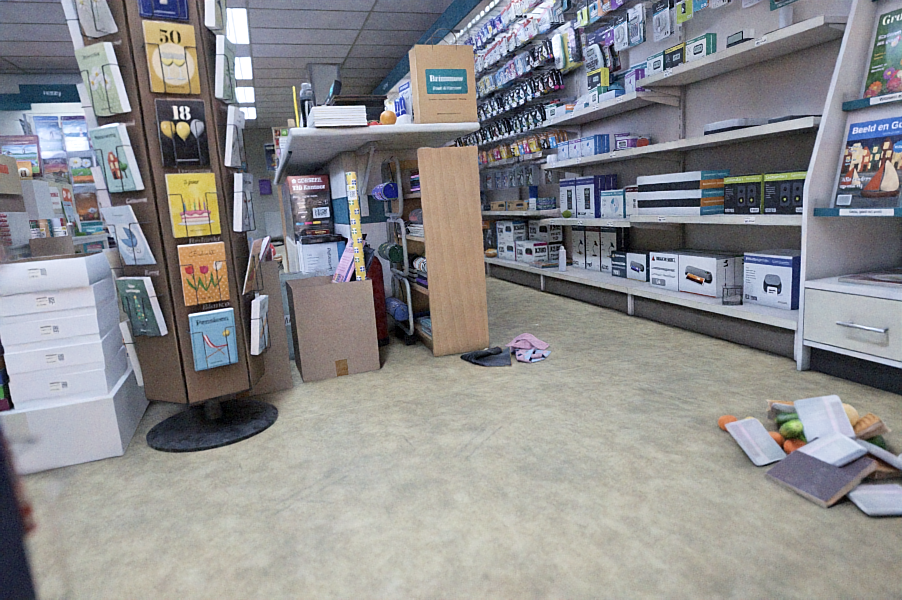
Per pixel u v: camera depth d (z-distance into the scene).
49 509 0.375
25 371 1.637
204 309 1.715
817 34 2.110
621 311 3.241
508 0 4.790
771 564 1.037
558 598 0.990
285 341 2.248
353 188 2.314
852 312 1.835
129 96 1.573
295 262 3.637
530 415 1.817
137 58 1.549
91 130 1.589
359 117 2.286
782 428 1.439
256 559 1.166
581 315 3.213
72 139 5.570
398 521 1.267
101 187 1.702
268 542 1.223
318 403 2.076
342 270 2.513
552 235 4.369
